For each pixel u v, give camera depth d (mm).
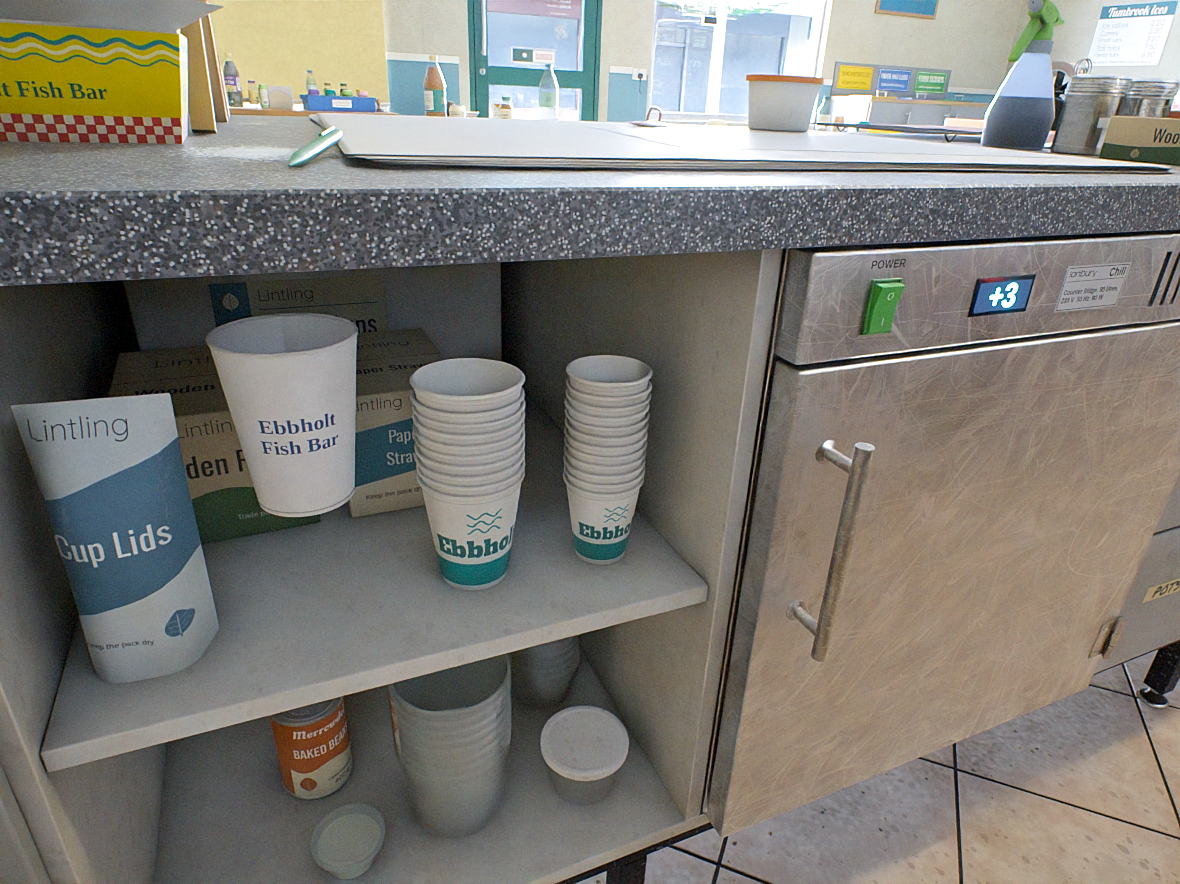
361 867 705
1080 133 996
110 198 334
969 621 786
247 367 484
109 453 487
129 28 520
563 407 943
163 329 862
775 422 577
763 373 574
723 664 704
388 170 461
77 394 694
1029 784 1128
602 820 779
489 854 739
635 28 5377
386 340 845
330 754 775
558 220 425
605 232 440
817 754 770
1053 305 637
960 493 685
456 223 402
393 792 799
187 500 531
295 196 364
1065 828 1061
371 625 597
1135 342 701
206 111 666
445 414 556
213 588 631
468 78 5057
